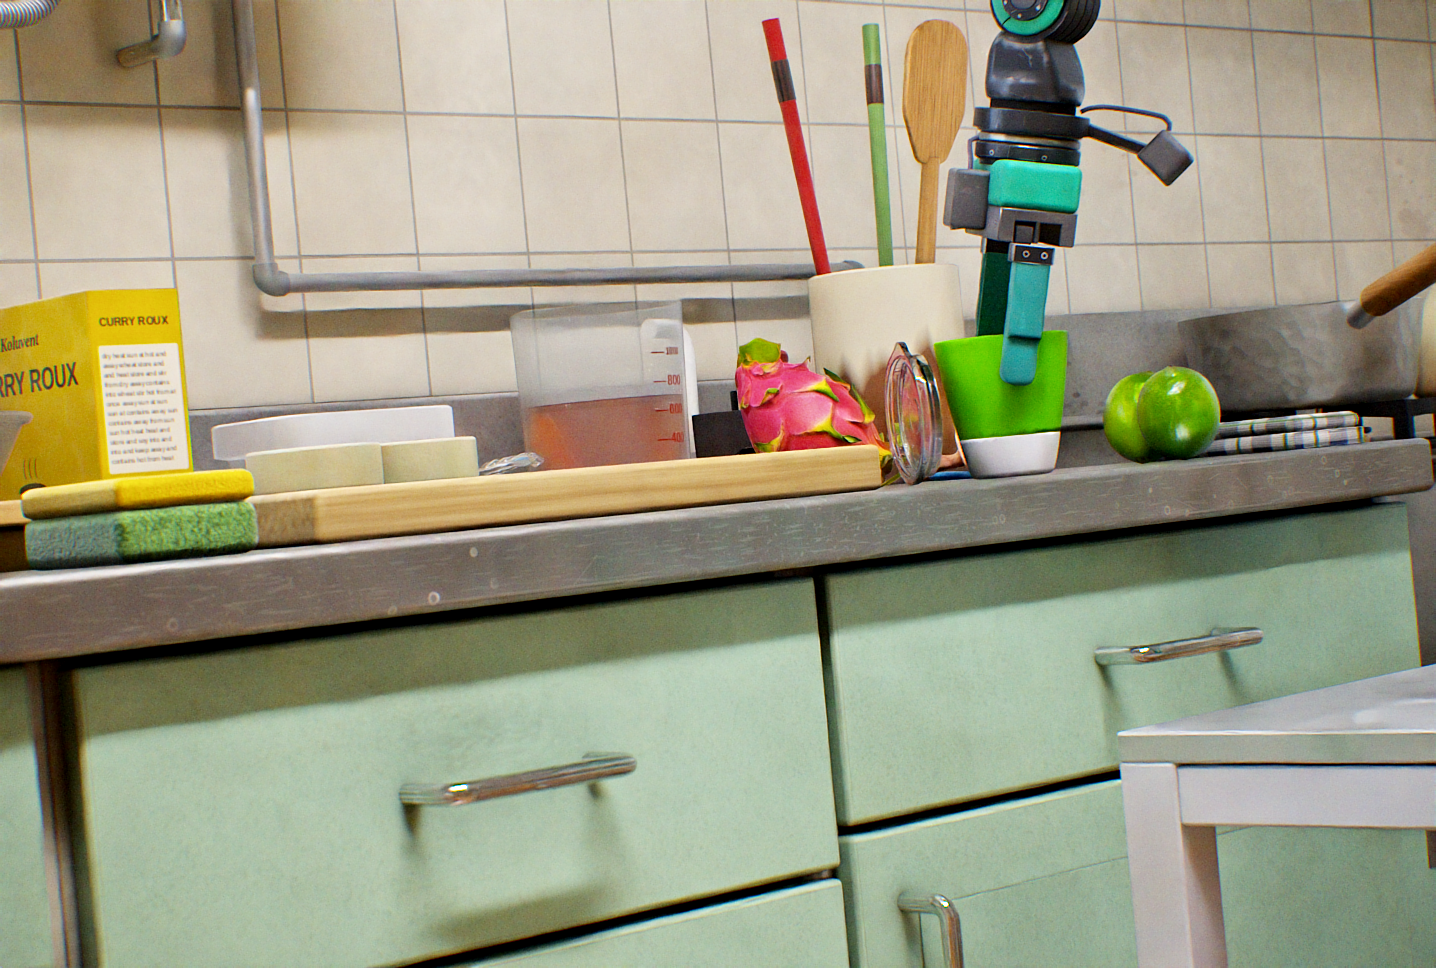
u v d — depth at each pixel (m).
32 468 1.705
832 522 1.548
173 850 1.282
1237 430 1.921
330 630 1.881
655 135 2.259
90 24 1.919
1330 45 2.891
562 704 1.440
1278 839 1.832
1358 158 2.912
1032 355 1.708
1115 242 2.639
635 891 1.465
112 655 1.804
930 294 2.086
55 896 1.264
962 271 2.494
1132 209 2.659
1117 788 1.729
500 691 1.413
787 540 1.524
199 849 1.291
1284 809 1.420
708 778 1.504
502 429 2.118
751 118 2.332
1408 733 1.368
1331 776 1.401
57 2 1.791
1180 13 2.727
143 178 1.939
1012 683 1.671
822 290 2.104
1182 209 2.710
